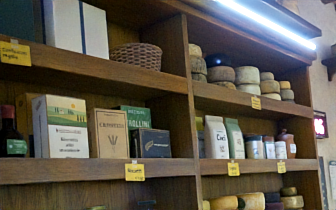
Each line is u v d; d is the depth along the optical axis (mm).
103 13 1372
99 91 1471
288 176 2513
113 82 1376
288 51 2223
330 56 3463
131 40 1670
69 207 1363
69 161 1117
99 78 1241
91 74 1207
